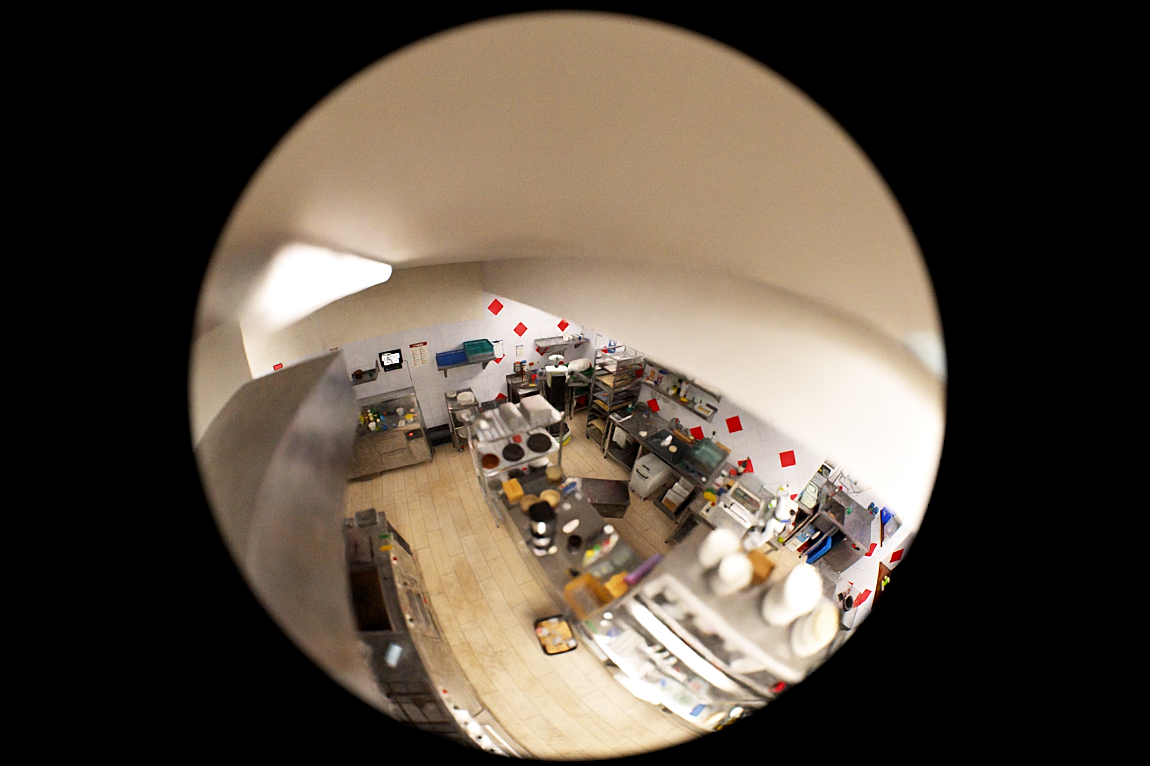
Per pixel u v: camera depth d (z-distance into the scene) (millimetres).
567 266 1474
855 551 828
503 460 2280
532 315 4010
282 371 748
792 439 1836
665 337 995
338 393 919
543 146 96
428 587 1661
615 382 3291
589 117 63
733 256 367
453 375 3678
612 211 254
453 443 3715
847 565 852
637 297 1072
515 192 192
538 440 2506
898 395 193
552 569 1478
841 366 392
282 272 106
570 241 646
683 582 759
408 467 3180
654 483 2867
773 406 633
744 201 115
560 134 81
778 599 440
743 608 546
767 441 2124
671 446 2790
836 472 1733
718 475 2406
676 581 770
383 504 2464
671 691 465
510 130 74
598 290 1288
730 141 52
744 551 1392
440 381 3587
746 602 570
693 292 822
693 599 672
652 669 682
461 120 56
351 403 1097
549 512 1627
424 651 681
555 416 2344
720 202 136
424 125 51
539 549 1632
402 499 2634
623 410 3527
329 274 254
